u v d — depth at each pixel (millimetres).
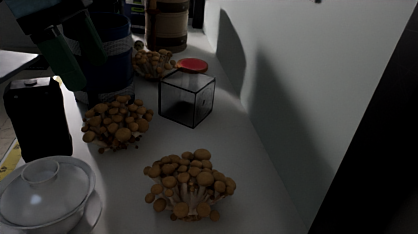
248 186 410
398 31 220
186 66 727
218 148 478
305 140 357
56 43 333
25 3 315
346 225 240
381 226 249
